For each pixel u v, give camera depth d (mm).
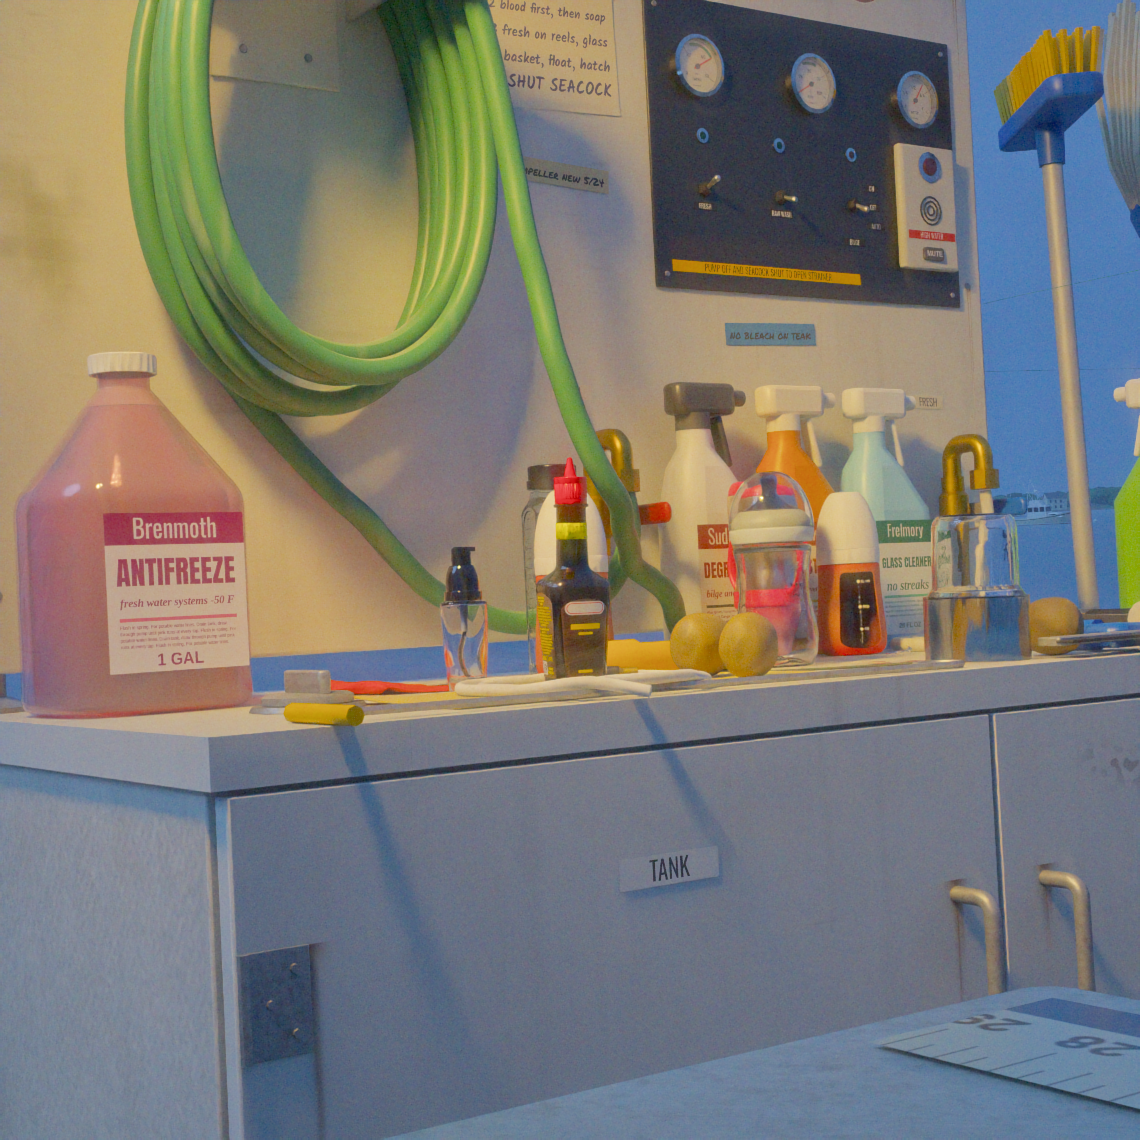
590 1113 304
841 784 1263
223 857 1011
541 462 1698
